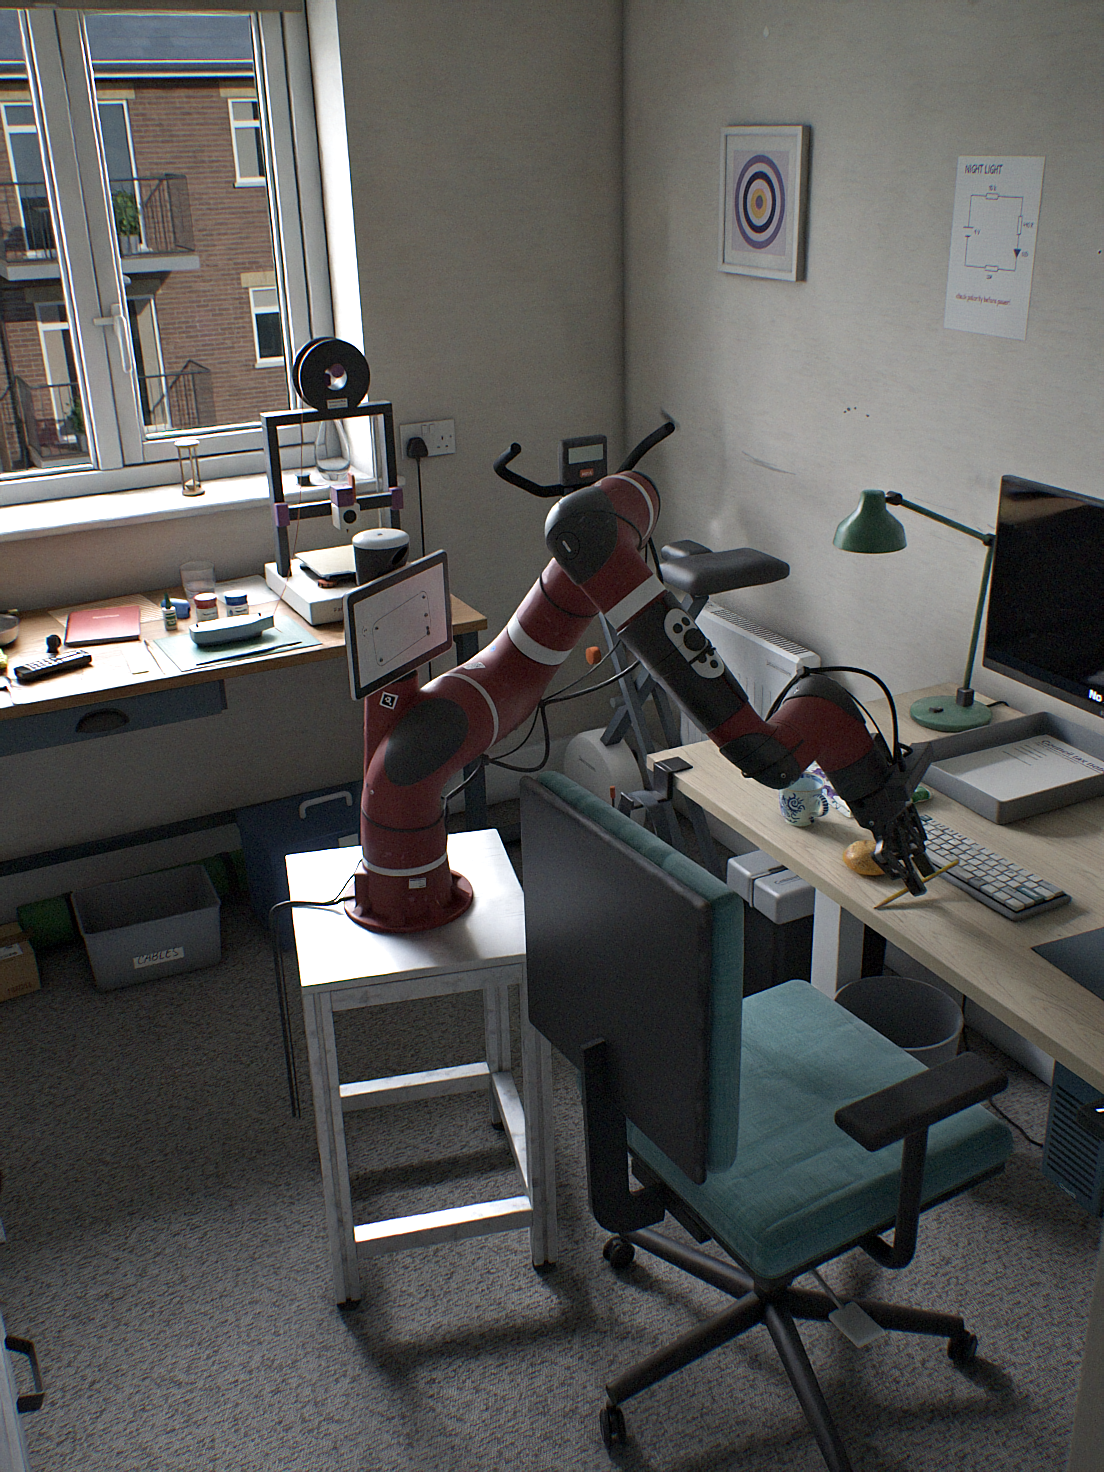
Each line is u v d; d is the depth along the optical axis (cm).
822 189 293.4
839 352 298.8
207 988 324.6
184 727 358.4
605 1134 190.5
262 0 322.4
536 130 346.6
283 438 366.5
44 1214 259.3
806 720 195.7
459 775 398.2
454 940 220.9
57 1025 313.1
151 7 313.0
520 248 355.0
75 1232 254.9
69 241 327.4
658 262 354.1
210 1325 234.4
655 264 355.5
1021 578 225.2
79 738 284.3
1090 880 211.1
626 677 329.6
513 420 370.1
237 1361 227.5
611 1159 192.7
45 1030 311.5
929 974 311.8
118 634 308.3
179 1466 210.5
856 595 310.1
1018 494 222.2
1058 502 215.2
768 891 289.1
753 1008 225.6
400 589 210.4
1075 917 201.7
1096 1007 181.8
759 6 299.9
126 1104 287.3
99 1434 216.0
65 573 332.2
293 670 366.4
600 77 349.3
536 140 347.5
